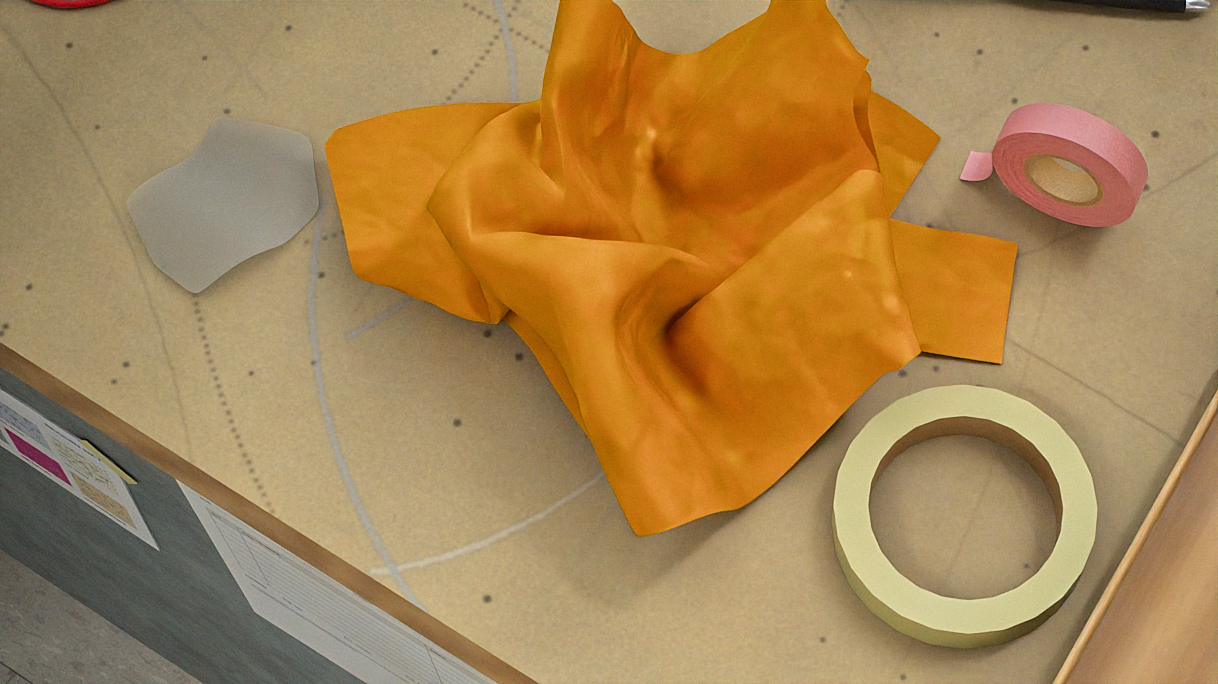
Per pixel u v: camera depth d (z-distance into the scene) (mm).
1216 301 965
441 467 941
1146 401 951
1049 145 929
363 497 937
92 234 974
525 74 998
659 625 921
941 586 926
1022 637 919
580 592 925
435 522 934
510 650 917
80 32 1005
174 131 990
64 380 953
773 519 935
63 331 960
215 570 1330
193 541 1297
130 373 954
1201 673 912
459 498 937
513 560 929
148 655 1862
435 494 938
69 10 1009
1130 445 945
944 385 953
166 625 1596
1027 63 1000
